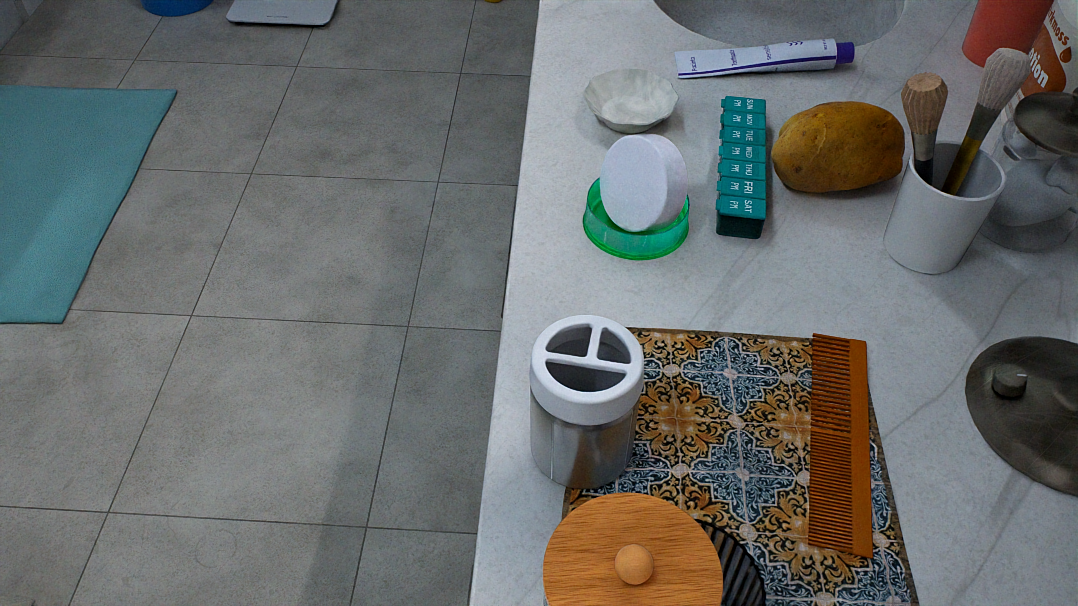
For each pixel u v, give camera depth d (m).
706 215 0.774
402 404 1.694
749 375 0.657
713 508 0.585
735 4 1.313
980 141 0.685
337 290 1.887
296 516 1.537
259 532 1.517
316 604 1.434
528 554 0.564
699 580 0.418
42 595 1.441
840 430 0.625
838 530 0.574
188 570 1.471
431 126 2.262
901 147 0.769
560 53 0.938
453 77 2.405
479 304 1.864
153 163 2.158
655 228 0.733
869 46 0.951
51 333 1.803
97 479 1.582
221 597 1.441
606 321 0.558
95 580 1.458
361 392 1.712
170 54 2.467
